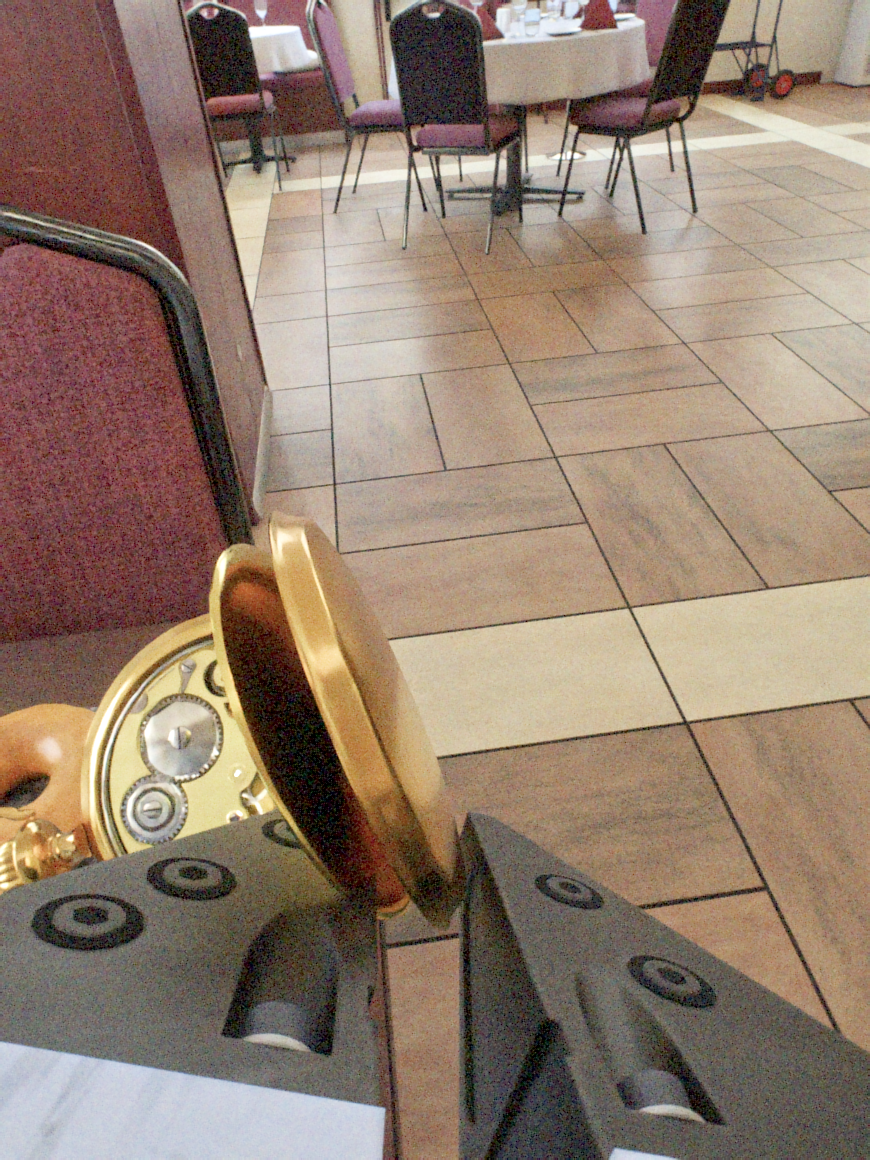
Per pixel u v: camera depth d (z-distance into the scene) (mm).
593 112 3322
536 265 3160
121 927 57
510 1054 66
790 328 2504
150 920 60
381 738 69
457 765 1255
